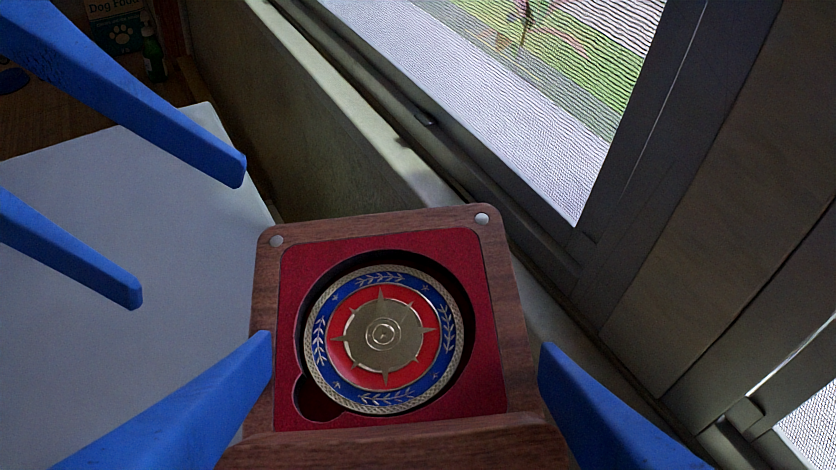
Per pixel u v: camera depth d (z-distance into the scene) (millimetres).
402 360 146
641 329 242
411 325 153
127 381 306
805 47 133
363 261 169
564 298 291
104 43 2086
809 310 162
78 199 419
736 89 163
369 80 424
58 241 113
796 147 148
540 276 302
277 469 110
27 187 424
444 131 363
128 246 387
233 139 994
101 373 307
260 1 573
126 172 450
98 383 302
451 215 169
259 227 416
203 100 1089
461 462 109
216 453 95
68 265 118
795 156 149
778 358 179
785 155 152
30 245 116
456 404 134
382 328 153
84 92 154
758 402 200
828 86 131
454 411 133
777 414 192
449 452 110
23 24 143
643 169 214
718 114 173
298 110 615
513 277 155
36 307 335
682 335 219
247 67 786
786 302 170
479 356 141
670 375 232
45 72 153
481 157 334
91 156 463
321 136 570
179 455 78
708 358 212
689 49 174
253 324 152
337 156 545
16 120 1765
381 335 151
